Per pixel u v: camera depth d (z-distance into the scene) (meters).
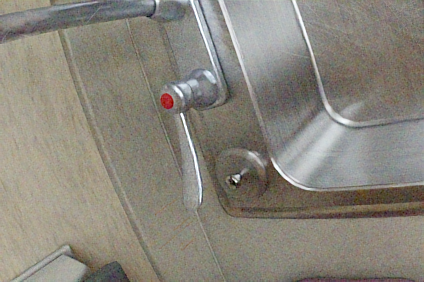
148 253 0.395
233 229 0.431
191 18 0.316
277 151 0.354
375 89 0.408
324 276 0.371
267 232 0.397
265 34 0.361
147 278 0.401
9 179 0.276
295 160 0.366
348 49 0.408
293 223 0.367
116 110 0.375
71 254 0.311
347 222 0.323
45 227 0.302
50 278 0.250
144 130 0.406
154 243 0.397
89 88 0.346
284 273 0.409
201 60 0.331
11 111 0.284
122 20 0.390
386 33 0.367
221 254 0.470
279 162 0.350
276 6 0.389
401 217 0.283
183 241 0.438
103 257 0.354
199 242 0.462
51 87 0.324
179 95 0.298
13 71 0.286
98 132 0.353
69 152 0.338
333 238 0.342
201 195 0.309
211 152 0.395
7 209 0.270
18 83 0.291
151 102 0.420
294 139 0.383
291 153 0.369
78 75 0.336
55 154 0.323
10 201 0.274
